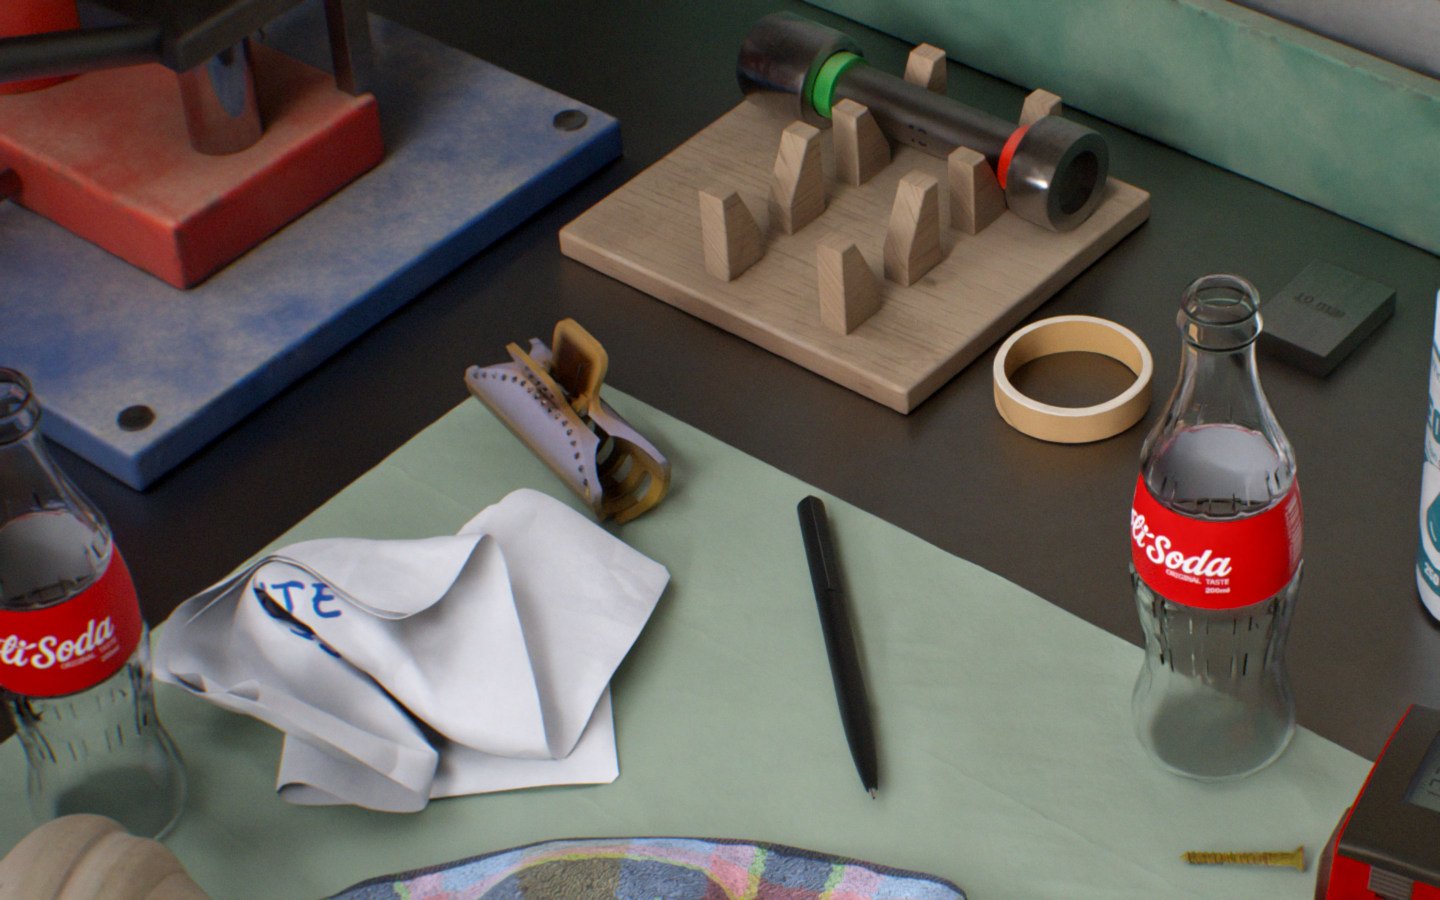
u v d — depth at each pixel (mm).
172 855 923
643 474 1143
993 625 1092
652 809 1031
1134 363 1192
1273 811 1025
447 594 1061
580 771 1037
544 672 1053
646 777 1040
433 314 1233
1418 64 1233
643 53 1369
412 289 1236
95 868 892
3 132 1250
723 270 1221
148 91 1268
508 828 1023
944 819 1025
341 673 1025
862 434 1173
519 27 1388
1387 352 1202
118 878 890
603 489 1145
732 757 1048
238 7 1183
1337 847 923
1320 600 1100
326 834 1023
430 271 1240
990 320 1203
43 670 956
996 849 1014
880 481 1153
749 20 1386
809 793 1034
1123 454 1161
